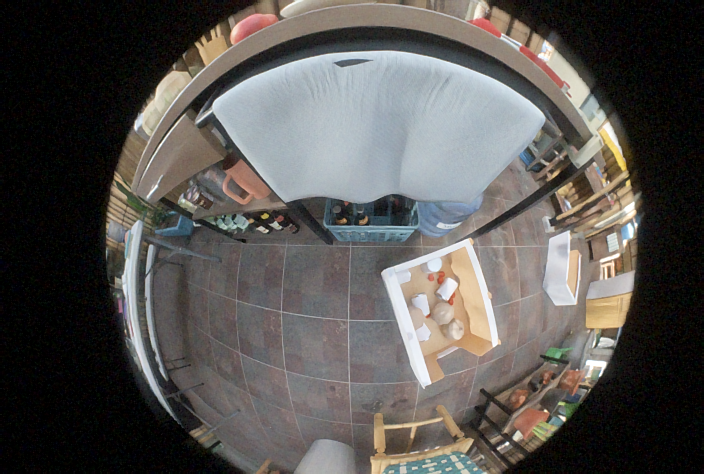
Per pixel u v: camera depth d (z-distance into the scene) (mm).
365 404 570
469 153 123
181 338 545
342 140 119
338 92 75
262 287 765
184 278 743
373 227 597
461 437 223
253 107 69
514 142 91
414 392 591
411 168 167
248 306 727
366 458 351
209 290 736
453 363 637
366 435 470
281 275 788
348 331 710
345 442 434
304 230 714
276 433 394
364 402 575
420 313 603
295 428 453
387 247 834
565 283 489
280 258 816
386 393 596
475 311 622
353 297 761
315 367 642
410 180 186
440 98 77
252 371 592
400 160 158
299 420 491
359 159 140
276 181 173
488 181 161
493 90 53
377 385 614
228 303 722
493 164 131
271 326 701
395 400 577
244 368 590
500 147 105
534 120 56
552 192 219
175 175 129
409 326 495
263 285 769
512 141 91
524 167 1085
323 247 834
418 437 442
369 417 533
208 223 516
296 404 542
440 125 101
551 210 937
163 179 113
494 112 71
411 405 559
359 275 793
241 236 709
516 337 641
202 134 94
